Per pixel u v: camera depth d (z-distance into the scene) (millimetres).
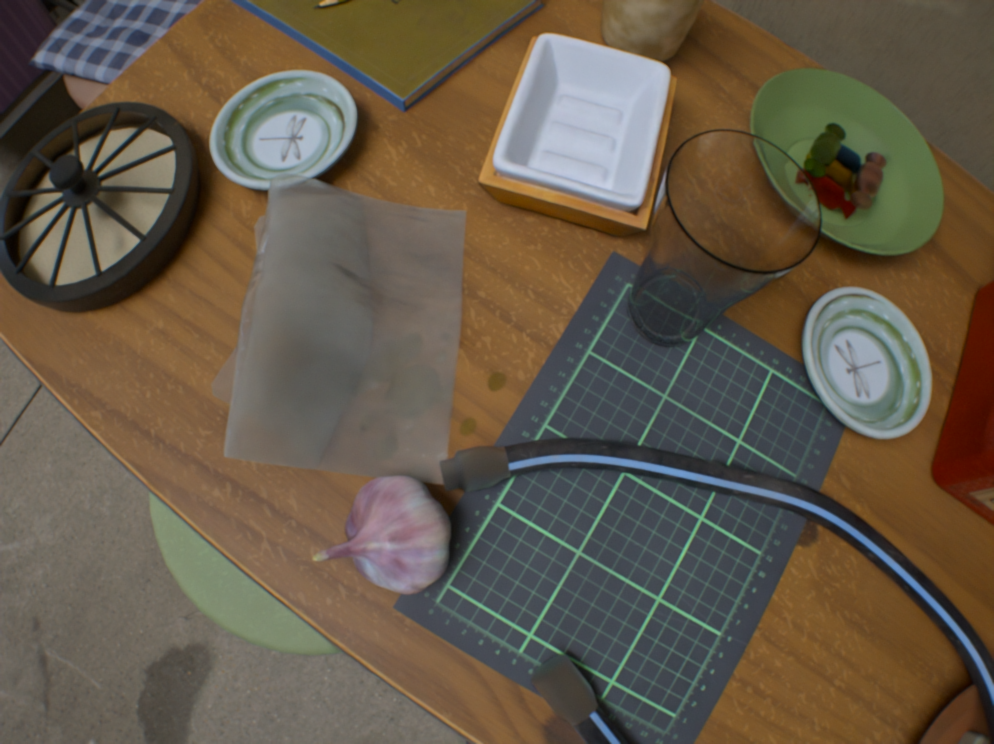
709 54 427
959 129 414
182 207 349
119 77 408
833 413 327
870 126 391
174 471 333
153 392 344
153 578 842
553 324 363
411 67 397
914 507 341
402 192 383
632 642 315
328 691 813
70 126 362
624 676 310
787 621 322
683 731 303
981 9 331
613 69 367
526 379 354
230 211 377
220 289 363
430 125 398
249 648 823
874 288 379
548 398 348
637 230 348
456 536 327
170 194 348
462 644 313
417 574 288
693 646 315
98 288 332
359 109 400
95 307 351
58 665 796
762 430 348
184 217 355
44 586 827
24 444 883
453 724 305
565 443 324
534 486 335
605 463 324
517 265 372
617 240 379
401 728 804
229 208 377
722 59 426
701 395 352
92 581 834
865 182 362
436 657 313
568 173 364
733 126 408
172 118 365
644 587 323
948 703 309
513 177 340
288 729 795
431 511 293
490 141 396
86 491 870
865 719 307
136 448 335
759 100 369
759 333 367
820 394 329
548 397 349
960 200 405
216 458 336
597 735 285
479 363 355
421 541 285
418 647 314
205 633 825
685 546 329
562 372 353
